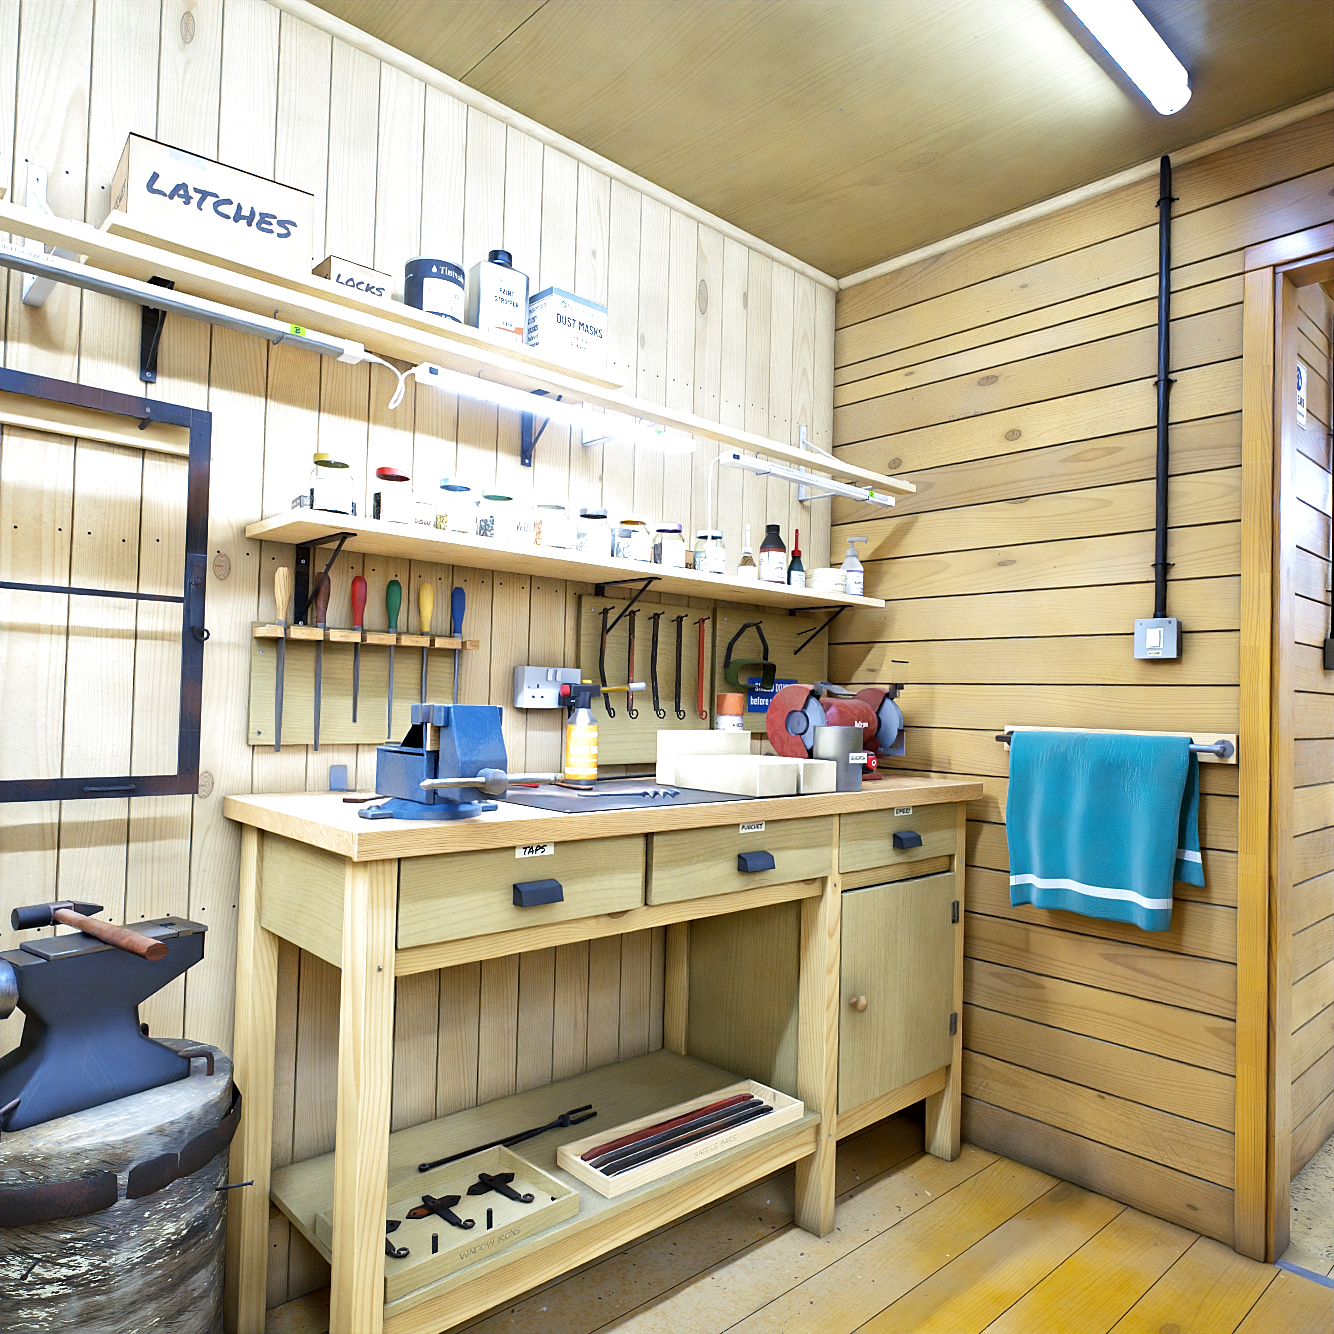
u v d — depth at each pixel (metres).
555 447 2.068
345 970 1.295
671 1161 1.665
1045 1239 1.929
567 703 2.011
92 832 1.468
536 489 2.034
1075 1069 2.161
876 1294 1.734
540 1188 1.586
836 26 1.702
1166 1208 2.010
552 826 1.429
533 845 1.434
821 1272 1.797
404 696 1.809
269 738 1.637
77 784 1.406
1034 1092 2.230
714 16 1.685
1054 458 2.250
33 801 1.416
